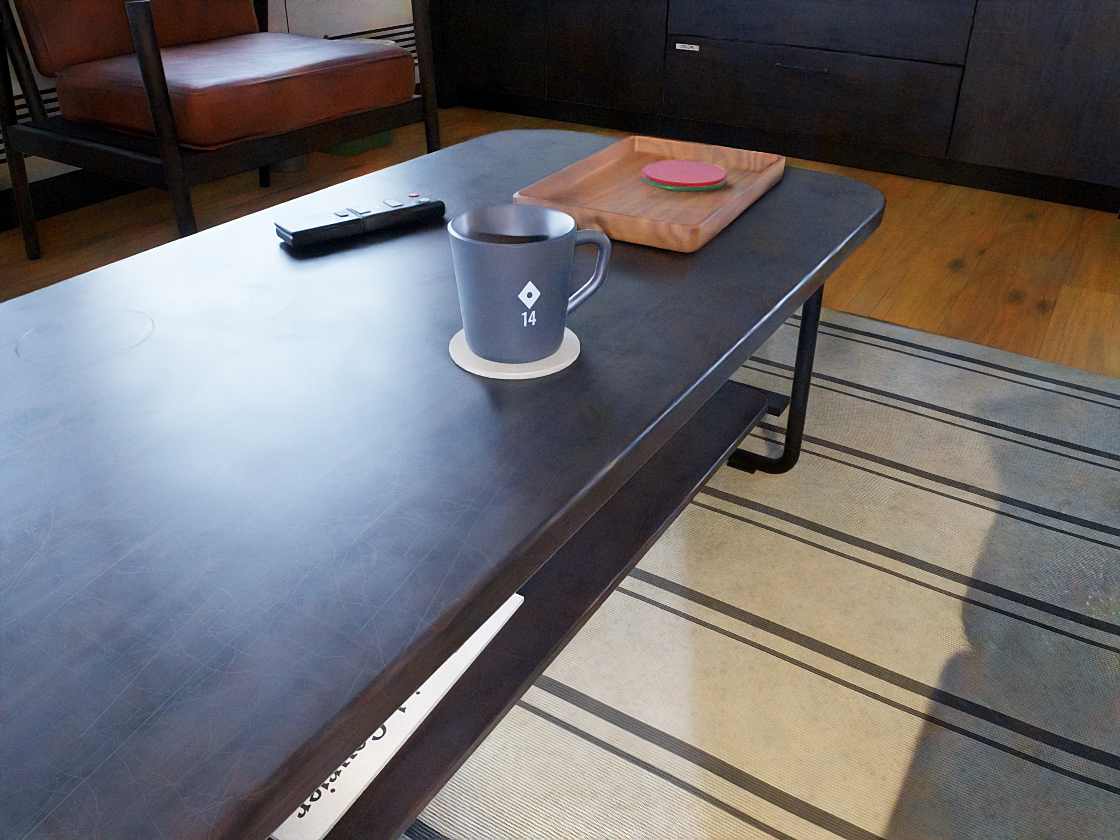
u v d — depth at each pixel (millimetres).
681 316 715
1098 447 1299
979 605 1008
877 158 2569
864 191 1019
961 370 1503
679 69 2699
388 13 2921
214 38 1966
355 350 657
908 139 2434
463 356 640
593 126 3016
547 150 1156
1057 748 835
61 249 1981
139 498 497
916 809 780
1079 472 1242
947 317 1704
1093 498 1188
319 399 595
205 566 448
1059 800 785
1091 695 890
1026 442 1309
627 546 876
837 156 2628
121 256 1942
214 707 371
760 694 895
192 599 427
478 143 1184
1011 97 2252
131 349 656
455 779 806
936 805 783
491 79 3072
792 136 2674
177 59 1668
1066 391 1441
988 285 1848
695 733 853
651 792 796
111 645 400
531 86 3000
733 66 2607
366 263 807
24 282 1815
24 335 675
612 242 860
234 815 328
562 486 512
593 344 670
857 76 2434
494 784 802
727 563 1070
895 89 2396
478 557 458
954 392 1438
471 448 545
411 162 1101
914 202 2335
